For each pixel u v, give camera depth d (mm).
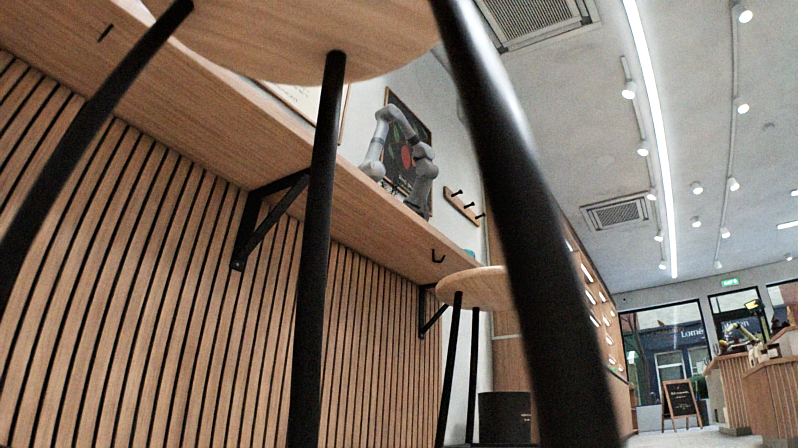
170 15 325
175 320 896
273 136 956
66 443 609
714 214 4889
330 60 399
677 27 2512
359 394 1343
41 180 234
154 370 815
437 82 2883
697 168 4029
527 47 2844
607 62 2920
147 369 803
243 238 1124
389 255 1568
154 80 784
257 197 1206
